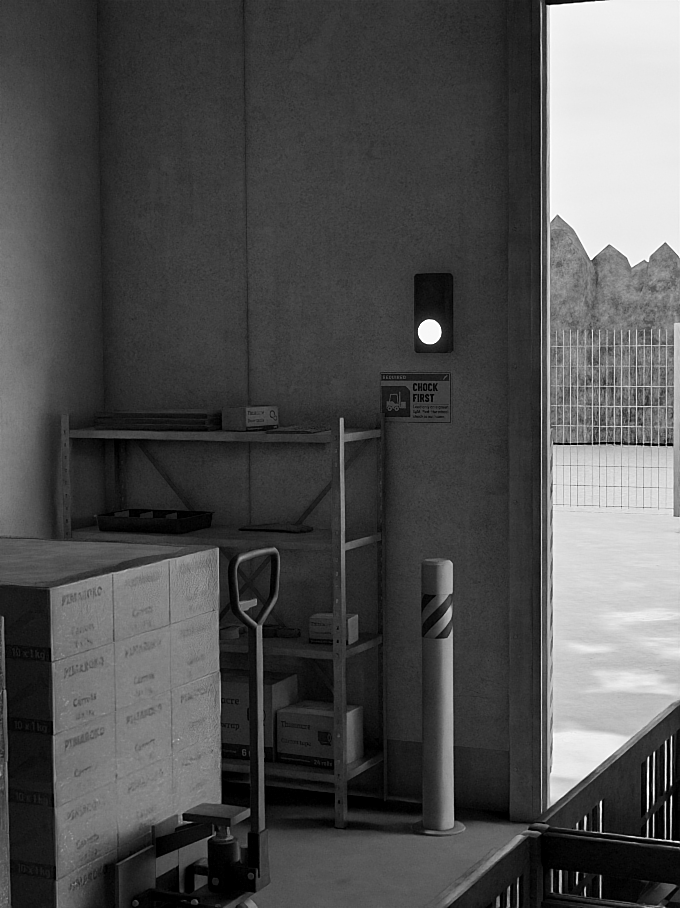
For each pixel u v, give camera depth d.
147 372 7.017
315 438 6.238
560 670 9.214
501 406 6.394
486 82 6.331
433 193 6.448
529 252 6.199
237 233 6.802
